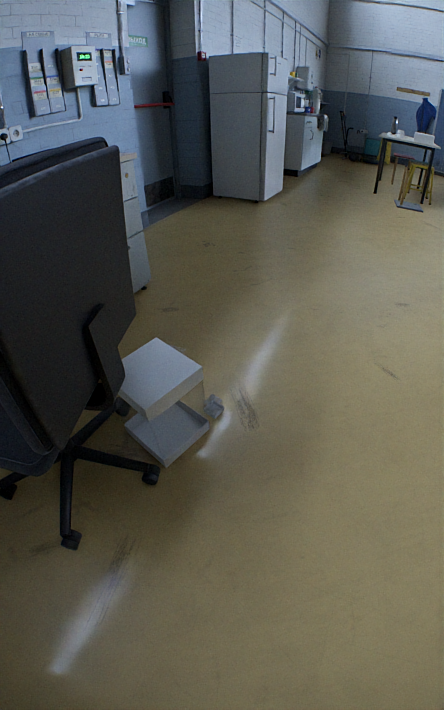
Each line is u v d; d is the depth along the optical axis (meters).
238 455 1.019
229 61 2.279
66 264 0.433
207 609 0.673
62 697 0.462
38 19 1.042
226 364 1.339
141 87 2.266
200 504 0.892
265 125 2.563
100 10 1.318
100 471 0.961
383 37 4.582
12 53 1.049
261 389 1.235
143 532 0.821
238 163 2.906
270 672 0.556
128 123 1.995
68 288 0.450
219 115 2.657
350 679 0.528
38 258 0.364
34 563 0.719
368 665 0.549
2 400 0.377
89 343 0.538
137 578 0.724
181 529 0.834
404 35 4.371
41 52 1.171
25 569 0.701
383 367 1.324
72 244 0.439
